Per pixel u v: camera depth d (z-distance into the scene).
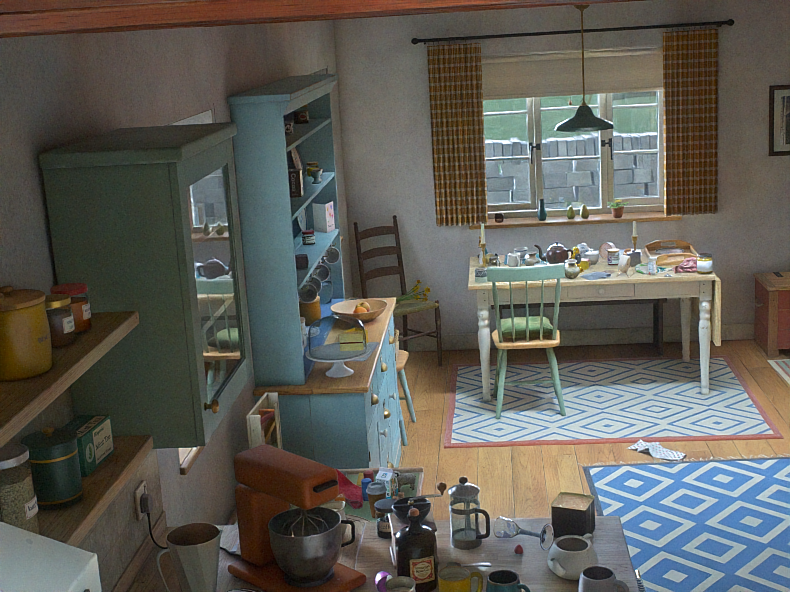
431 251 8.236
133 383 2.747
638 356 7.959
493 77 8.046
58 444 2.231
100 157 2.607
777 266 8.079
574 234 8.132
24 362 2.097
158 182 2.631
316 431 4.876
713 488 5.730
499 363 7.168
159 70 3.674
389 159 8.106
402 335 8.395
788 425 6.522
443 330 8.364
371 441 5.022
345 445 4.881
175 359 2.726
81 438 2.395
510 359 8.070
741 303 8.158
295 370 4.852
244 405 4.680
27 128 2.606
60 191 2.653
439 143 7.957
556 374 6.853
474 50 7.780
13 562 1.454
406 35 7.904
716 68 7.725
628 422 6.702
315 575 2.977
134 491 3.212
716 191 7.905
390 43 7.924
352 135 8.088
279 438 4.645
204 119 4.375
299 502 2.907
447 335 8.351
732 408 6.827
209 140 2.853
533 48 7.861
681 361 7.771
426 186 8.132
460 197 8.017
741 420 6.627
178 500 3.683
